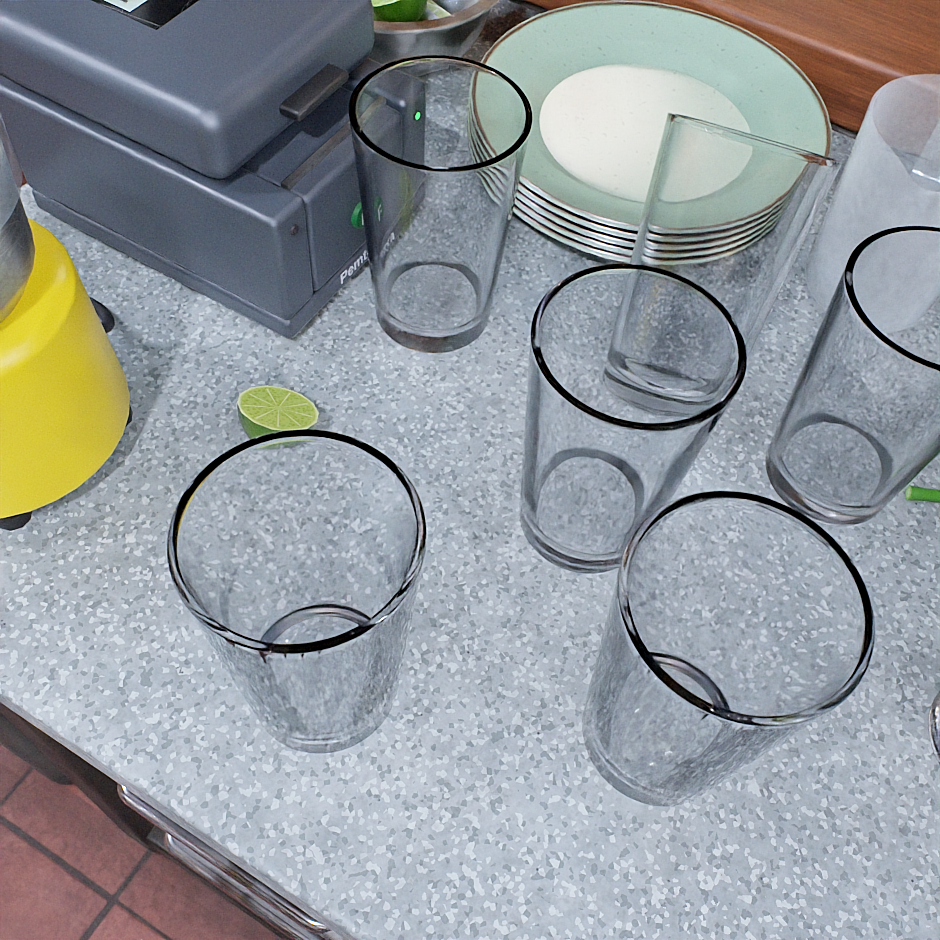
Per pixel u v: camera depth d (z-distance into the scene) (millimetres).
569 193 573
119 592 462
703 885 407
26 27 472
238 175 488
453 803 419
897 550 504
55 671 439
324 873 400
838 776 437
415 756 429
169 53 466
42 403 425
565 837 414
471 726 438
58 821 1251
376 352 553
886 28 670
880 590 490
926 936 403
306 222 501
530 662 457
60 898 1203
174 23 479
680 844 416
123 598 461
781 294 600
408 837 410
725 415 545
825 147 607
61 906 1198
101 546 475
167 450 508
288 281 509
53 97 493
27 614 453
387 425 526
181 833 484
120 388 487
